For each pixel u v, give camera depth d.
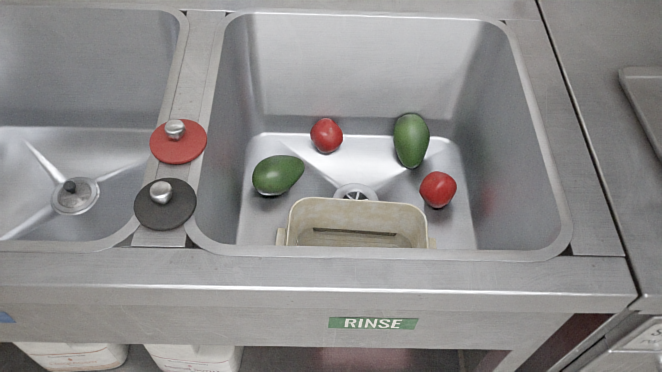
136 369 1.217
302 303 0.612
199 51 0.797
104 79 0.961
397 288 0.589
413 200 0.989
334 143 1.006
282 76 0.954
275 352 1.249
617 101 0.766
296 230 0.882
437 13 0.865
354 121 1.044
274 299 0.603
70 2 0.850
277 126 1.055
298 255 0.607
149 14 0.854
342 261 0.606
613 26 0.863
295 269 0.598
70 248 0.602
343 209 0.868
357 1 0.878
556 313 0.652
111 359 1.170
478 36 0.882
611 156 0.707
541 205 0.699
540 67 0.802
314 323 0.682
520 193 0.767
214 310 0.650
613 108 0.758
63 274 0.586
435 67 0.937
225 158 0.834
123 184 0.988
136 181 0.993
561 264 0.613
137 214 0.623
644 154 0.711
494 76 0.889
